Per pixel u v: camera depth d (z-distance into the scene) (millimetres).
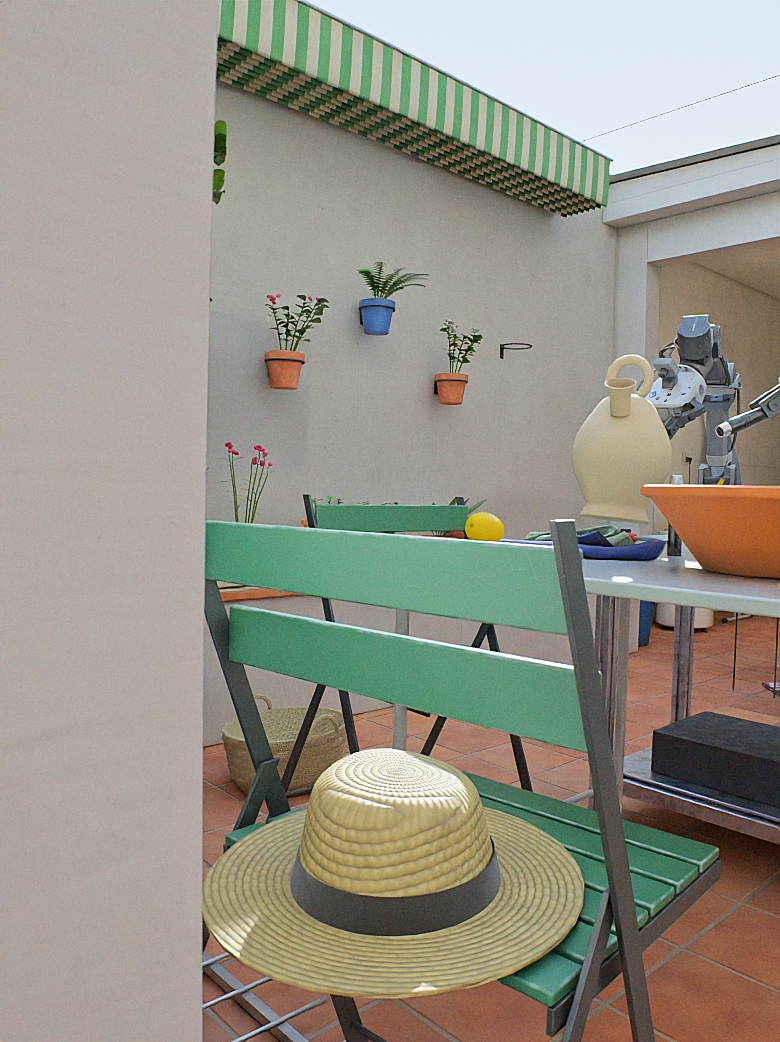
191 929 379
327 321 3275
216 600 846
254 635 829
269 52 2678
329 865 671
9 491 317
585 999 593
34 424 322
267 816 1851
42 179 319
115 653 349
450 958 612
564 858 784
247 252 3011
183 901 376
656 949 1424
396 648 699
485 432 3946
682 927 1500
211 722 2505
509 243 4010
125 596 351
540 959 626
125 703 353
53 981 335
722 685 3460
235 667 868
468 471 3876
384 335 3483
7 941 322
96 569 342
